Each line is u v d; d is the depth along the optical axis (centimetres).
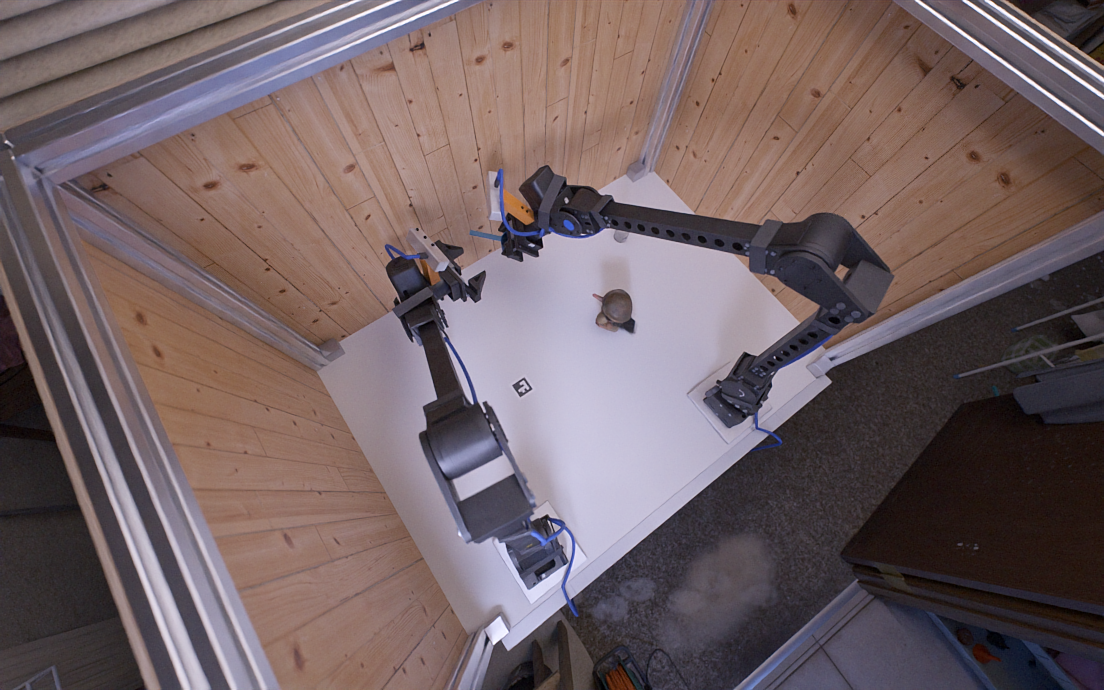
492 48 66.3
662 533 178.0
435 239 96.0
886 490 186.7
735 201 106.5
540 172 77.7
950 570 131.0
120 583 29.6
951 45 58.9
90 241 50.5
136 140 45.3
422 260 78.2
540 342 107.3
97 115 42.6
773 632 167.6
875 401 199.7
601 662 161.2
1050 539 115.6
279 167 61.1
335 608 50.7
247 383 65.8
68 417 33.1
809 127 81.2
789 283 56.0
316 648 43.5
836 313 54.7
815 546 178.3
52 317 36.5
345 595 54.4
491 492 45.4
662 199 122.8
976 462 160.8
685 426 101.6
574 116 90.8
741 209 106.4
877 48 65.9
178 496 33.8
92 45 50.4
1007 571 117.3
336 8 48.8
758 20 78.0
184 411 47.6
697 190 115.4
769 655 165.0
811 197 88.9
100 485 31.5
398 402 101.2
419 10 52.6
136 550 30.4
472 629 86.7
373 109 62.6
